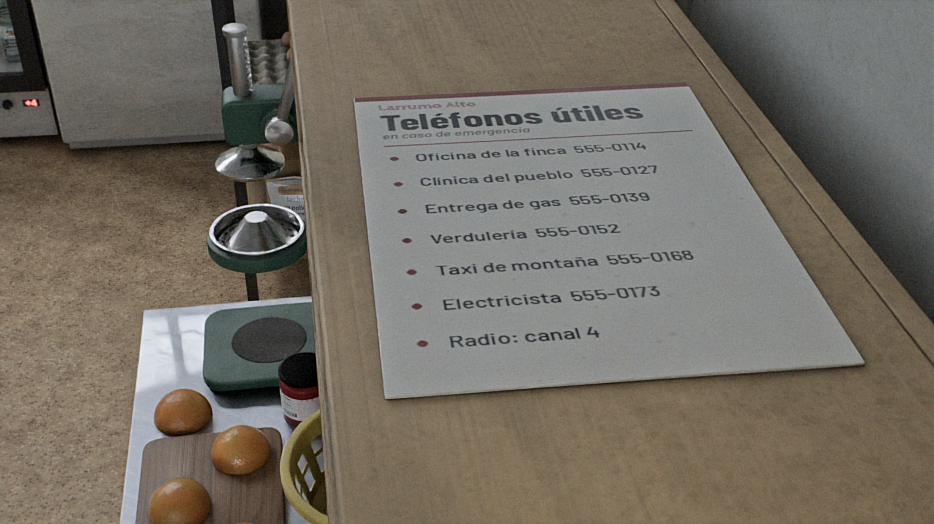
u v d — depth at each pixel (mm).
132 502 1428
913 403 357
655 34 578
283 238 1540
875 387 362
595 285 401
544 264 411
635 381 363
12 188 3719
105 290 3282
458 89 527
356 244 423
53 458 2744
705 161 473
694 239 426
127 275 3342
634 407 353
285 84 1383
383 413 349
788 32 607
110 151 3921
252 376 1583
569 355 370
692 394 358
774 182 463
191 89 3804
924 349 378
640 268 410
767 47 634
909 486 328
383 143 482
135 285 3303
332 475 567
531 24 587
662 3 610
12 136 3923
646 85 529
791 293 399
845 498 324
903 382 365
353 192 453
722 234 429
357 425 345
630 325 383
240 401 1578
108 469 2715
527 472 330
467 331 380
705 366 367
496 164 469
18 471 2711
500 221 434
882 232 527
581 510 319
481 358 368
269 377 1582
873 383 364
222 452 1449
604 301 394
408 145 481
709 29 717
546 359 368
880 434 345
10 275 3336
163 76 3764
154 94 3794
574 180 459
